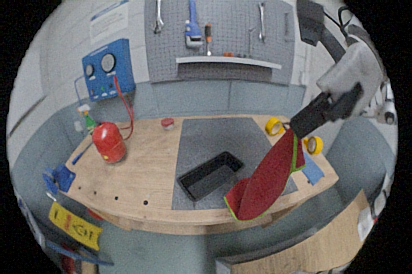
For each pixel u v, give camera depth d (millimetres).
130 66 537
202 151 513
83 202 285
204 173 402
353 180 612
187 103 743
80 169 398
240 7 370
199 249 761
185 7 375
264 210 239
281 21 387
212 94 716
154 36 465
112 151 368
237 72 614
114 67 472
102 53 405
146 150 525
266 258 216
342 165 883
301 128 130
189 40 472
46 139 466
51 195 184
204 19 428
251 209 238
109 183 367
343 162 871
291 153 167
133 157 488
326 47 63
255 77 629
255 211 235
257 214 239
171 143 563
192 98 725
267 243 725
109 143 350
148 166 450
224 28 461
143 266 553
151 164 459
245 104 761
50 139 525
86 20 255
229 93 719
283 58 541
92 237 564
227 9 385
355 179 577
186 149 525
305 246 196
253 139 568
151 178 405
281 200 310
